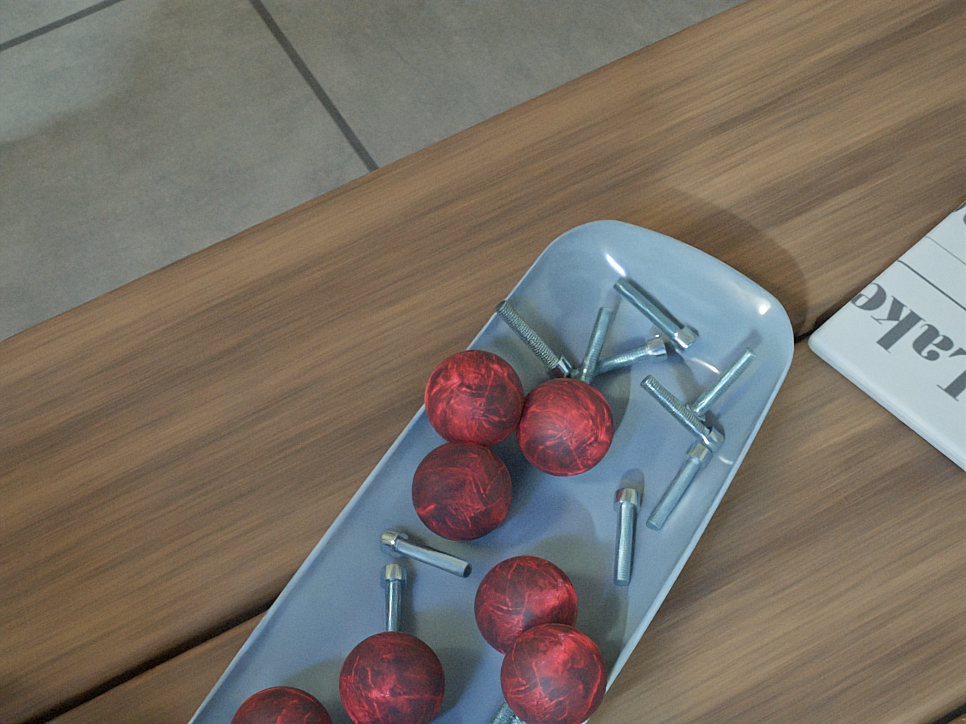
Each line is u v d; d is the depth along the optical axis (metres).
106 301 0.922
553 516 0.861
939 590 0.846
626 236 0.900
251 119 1.528
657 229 0.937
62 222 1.483
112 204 1.491
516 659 0.785
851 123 0.966
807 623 0.839
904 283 0.910
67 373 0.903
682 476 0.860
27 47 1.565
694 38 0.993
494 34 1.565
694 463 0.863
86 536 0.863
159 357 0.906
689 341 0.885
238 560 0.856
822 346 0.895
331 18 1.575
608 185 0.950
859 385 0.890
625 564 0.840
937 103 0.971
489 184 0.951
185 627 0.843
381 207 0.945
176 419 0.891
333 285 0.924
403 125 1.523
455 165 0.957
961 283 0.909
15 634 0.841
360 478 0.875
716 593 0.846
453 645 0.832
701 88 0.977
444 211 0.944
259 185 1.497
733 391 0.884
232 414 0.892
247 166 1.506
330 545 0.842
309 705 0.785
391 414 0.891
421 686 0.788
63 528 0.865
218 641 0.839
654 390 0.861
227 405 0.894
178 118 1.529
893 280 0.911
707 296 0.891
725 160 0.956
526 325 0.880
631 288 0.892
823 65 0.983
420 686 0.788
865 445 0.880
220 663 0.833
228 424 0.889
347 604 0.838
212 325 0.914
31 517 0.868
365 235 0.938
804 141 0.961
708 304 0.891
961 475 0.872
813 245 0.932
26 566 0.856
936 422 0.874
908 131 0.963
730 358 0.888
